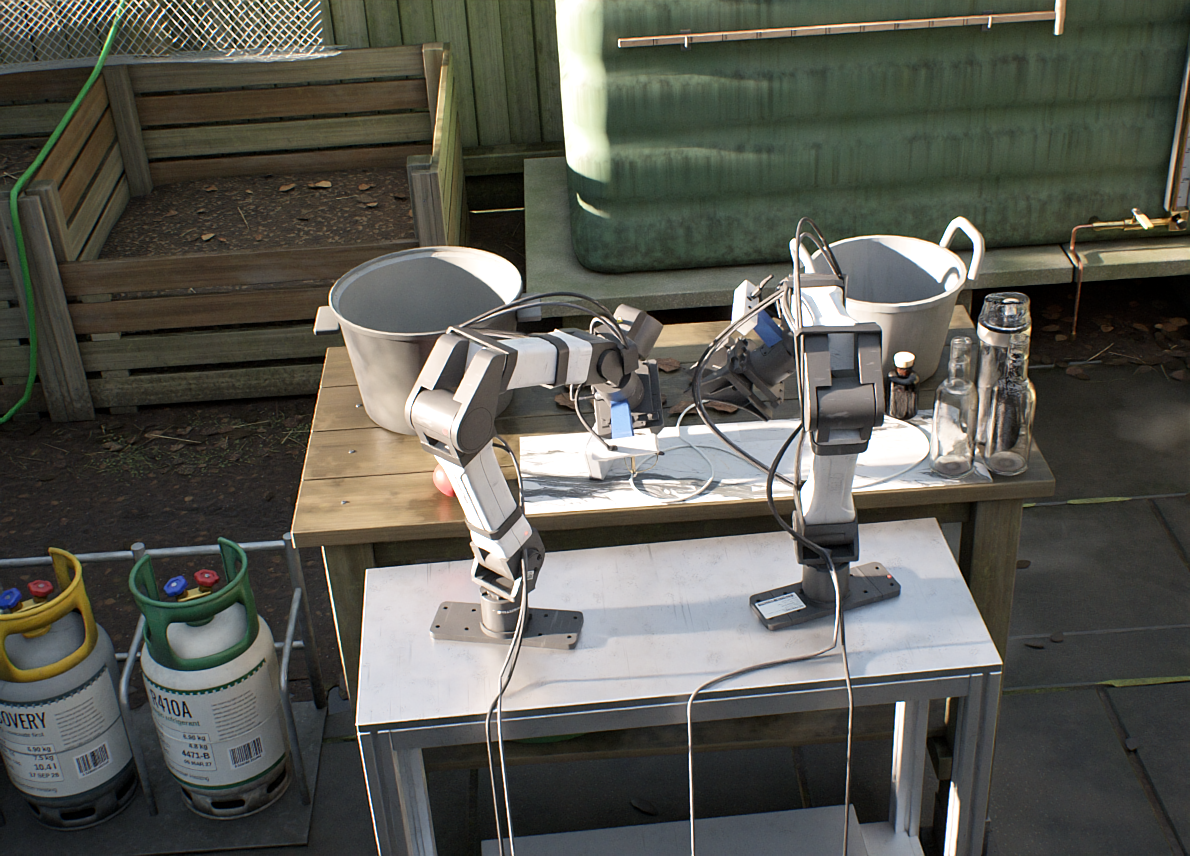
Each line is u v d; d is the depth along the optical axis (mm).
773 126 3936
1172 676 3093
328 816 2890
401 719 1997
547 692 2026
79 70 4625
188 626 2745
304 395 4179
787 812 2504
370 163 4819
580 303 4036
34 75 4626
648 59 3830
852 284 2632
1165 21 3838
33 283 3905
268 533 3658
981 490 2292
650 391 2212
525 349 1948
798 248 1921
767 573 2212
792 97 3875
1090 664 3133
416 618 2167
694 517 2294
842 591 2122
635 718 2030
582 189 4011
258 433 4033
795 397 2519
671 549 2271
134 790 2942
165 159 4819
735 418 2474
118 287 3954
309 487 2370
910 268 2610
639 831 2486
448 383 1914
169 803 2927
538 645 2100
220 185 4749
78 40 4762
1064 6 3763
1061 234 4110
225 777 2810
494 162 4979
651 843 2464
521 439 2453
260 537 3646
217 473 3884
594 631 2124
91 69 4625
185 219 4541
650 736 2652
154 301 3979
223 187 4731
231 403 4168
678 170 3963
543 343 1987
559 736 2647
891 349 2464
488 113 4944
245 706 2756
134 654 2831
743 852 2438
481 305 2601
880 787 2881
